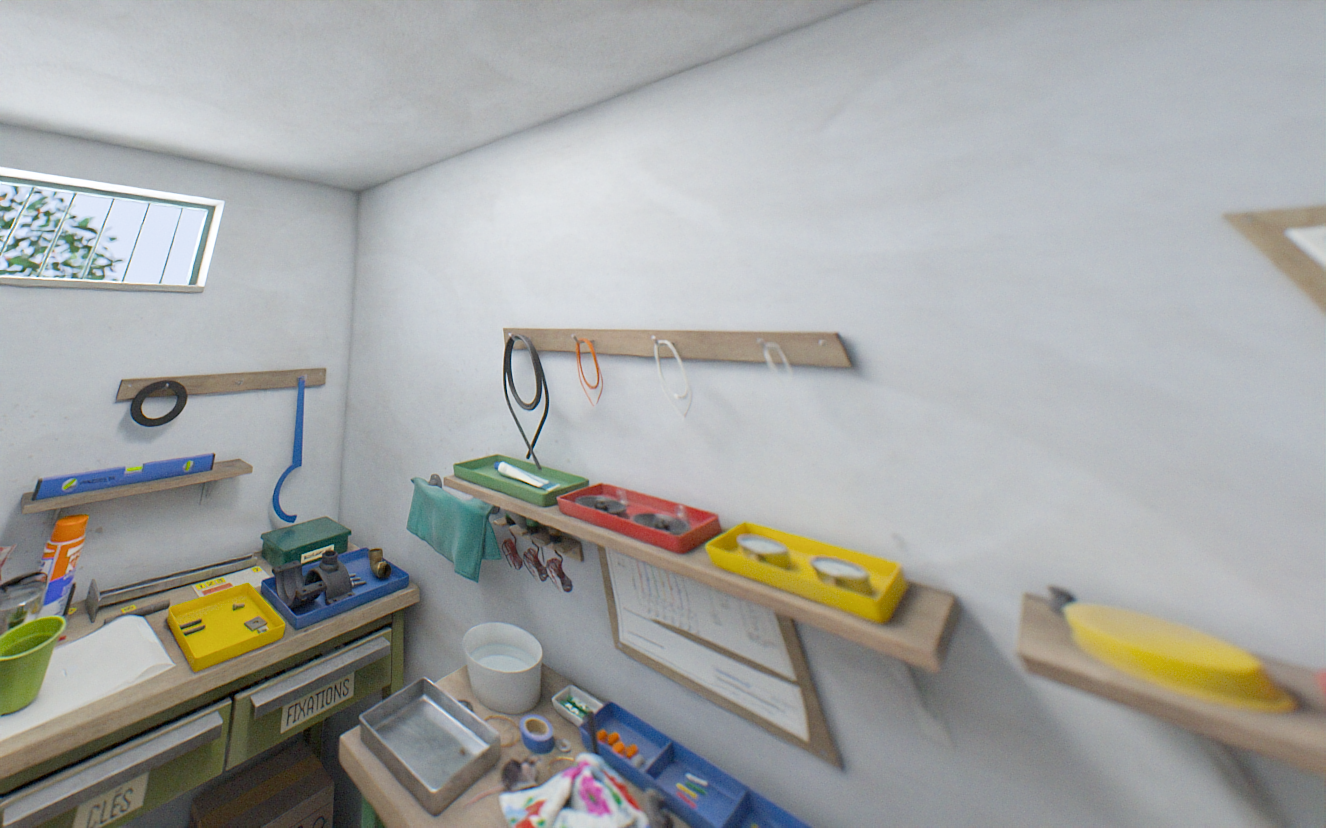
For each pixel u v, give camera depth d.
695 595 0.826
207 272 1.721
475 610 1.132
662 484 0.930
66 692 0.878
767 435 0.835
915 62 0.858
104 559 1.240
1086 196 0.663
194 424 1.491
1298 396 0.511
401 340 1.689
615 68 1.191
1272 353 0.529
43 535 1.192
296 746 1.253
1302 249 0.531
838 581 0.628
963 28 0.824
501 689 0.849
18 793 0.757
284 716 0.980
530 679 0.860
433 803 0.667
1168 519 0.541
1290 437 0.507
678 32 1.043
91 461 1.309
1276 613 0.483
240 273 1.792
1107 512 0.570
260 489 1.520
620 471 0.996
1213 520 0.522
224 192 1.898
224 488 1.464
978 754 0.580
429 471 1.386
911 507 0.685
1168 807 0.490
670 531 0.775
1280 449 0.509
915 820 0.597
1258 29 0.606
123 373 1.440
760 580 0.655
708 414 0.912
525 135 1.569
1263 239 0.550
